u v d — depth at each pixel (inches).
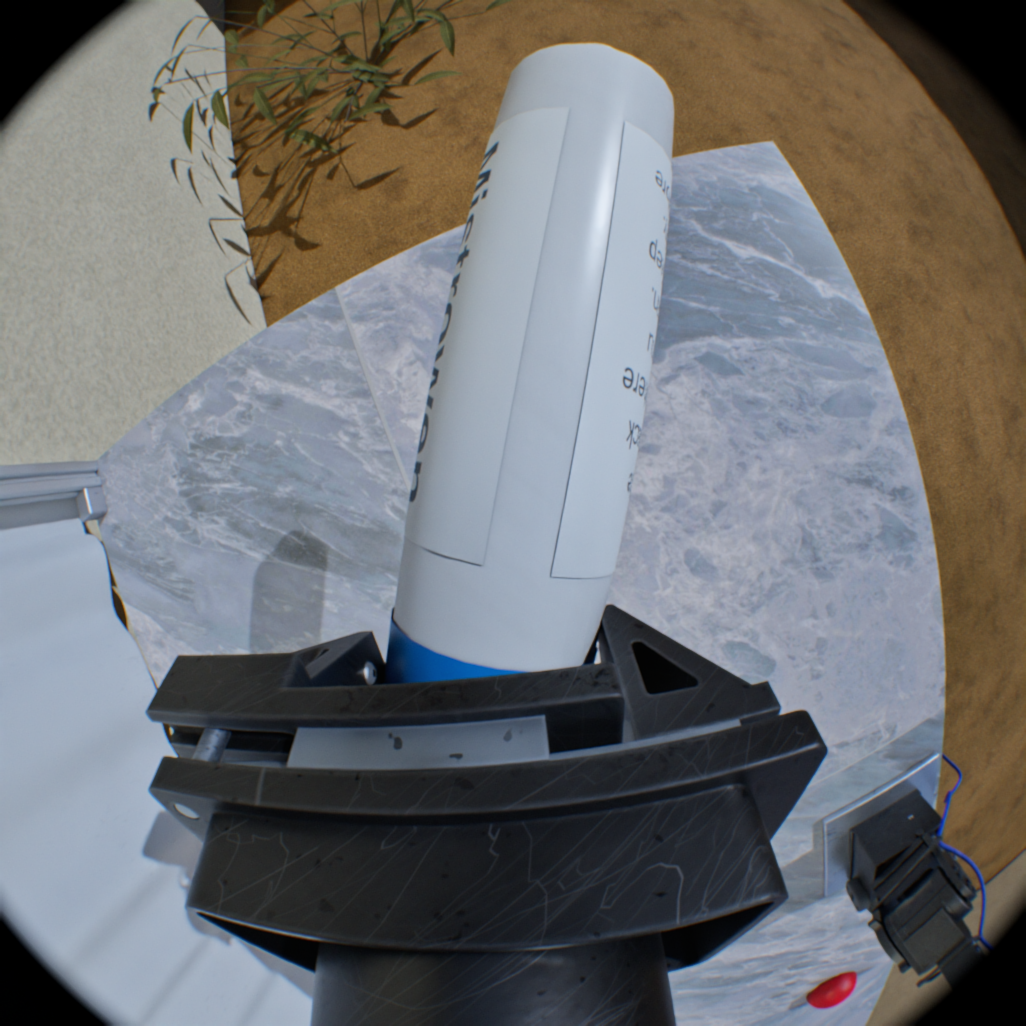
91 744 12.31
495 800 2.19
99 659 14.28
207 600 15.65
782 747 2.14
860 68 33.13
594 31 38.54
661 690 4.41
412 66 41.85
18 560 11.61
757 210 11.95
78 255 20.59
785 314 12.30
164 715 2.81
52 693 11.33
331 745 2.67
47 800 9.26
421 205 44.19
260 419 14.60
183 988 9.22
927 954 5.76
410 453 14.11
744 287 12.37
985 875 42.92
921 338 38.83
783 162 11.52
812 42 33.74
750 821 1.97
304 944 2.62
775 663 13.48
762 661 13.53
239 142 45.46
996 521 39.37
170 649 16.23
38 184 15.11
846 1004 14.97
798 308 12.21
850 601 12.96
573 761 2.34
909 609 12.68
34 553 12.57
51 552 13.42
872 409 12.23
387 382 13.96
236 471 14.91
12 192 12.78
